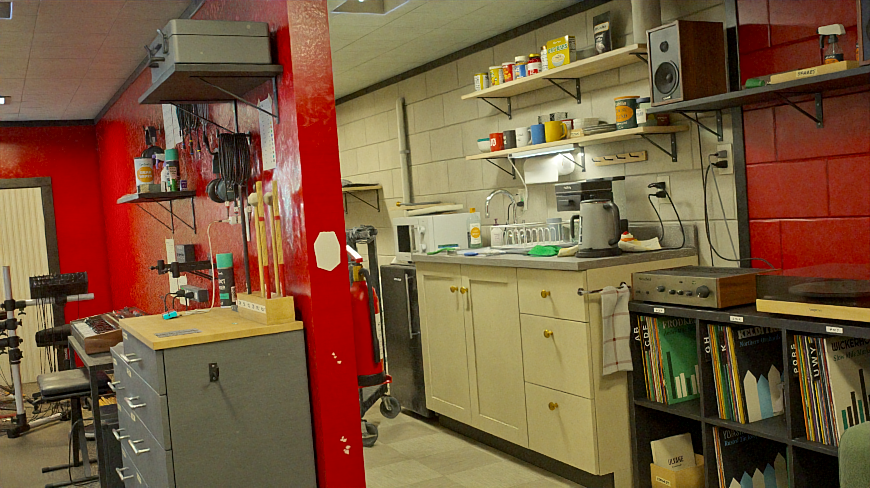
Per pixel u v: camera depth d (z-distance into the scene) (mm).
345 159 6608
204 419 2331
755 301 2799
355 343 2565
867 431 1879
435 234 4461
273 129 2583
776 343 2816
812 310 2390
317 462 2496
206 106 3329
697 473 3065
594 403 3143
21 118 6370
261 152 2718
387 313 4768
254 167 2805
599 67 3656
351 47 4556
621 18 3648
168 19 3618
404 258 4734
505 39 4448
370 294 2538
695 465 3196
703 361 2818
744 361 2741
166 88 2590
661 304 2999
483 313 3791
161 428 2303
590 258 3220
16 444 4681
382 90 5884
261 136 2698
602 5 3750
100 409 3750
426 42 4576
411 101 5502
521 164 4434
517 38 4362
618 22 3667
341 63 5031
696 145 3329
